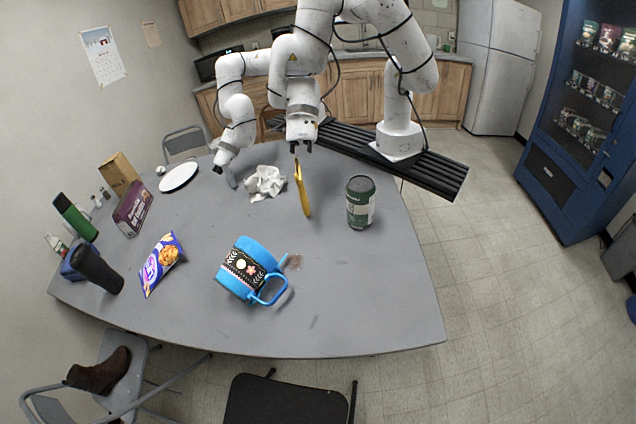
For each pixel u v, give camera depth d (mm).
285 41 341
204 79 1870
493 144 1949
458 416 569
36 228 448
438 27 1746
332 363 873
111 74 859
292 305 388
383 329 332
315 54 362
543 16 835
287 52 351
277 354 324
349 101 2046
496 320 830
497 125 1918
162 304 407
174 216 627
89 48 603
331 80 1875
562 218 935
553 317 699
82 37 516
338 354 314
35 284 397
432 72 347
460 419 556
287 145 827
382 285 390
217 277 355
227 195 657
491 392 591
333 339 334
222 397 774
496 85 1572
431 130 2255
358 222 463
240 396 469
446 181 507
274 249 486
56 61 410
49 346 370
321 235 496
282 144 840
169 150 1273
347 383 797
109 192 897
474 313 894
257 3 1432
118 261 518
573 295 713
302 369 867
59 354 408
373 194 414
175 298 418
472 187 1527
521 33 1069
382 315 350
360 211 436
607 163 489
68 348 477
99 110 832
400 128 541
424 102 2003
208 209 623
